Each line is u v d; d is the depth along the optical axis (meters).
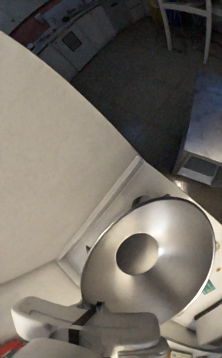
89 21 1.147
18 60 0.059
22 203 0.165
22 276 0.338
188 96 1.181
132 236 0.308
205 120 0.361
